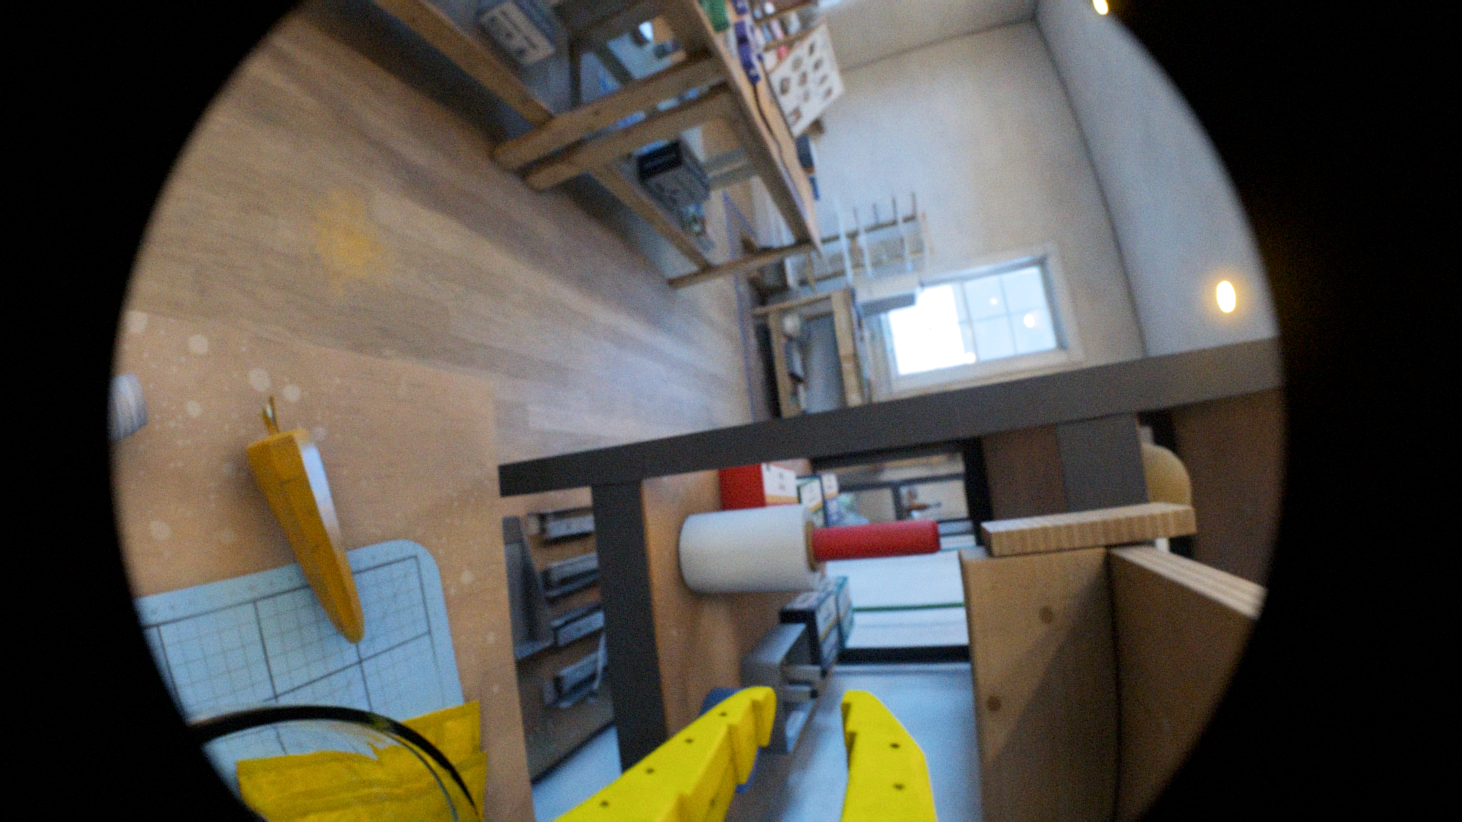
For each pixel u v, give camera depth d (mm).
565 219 2038
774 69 1897
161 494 194
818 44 1909
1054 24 3818
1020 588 223
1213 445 799
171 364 205
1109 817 195
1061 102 4116
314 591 244
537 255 1837
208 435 219
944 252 4491
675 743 91
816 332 4916
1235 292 2392
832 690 1086
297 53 1023
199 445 214
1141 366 324
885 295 4085
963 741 785
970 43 4456
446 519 347
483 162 1629
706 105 1540
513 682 376
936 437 377
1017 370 4183
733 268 2781
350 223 1159
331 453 279
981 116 4402
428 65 1434
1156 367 320
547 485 517
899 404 389
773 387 4858
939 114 4557
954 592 1774
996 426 361
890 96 4751
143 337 192
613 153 1722
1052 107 4148
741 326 4161
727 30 1335
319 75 1087
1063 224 4096
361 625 259
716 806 86
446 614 334
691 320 3152
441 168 1454
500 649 371
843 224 4875
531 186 1845
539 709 832
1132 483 324
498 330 1599
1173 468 362
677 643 493
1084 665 209
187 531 203
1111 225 3936
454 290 1452
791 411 4320
